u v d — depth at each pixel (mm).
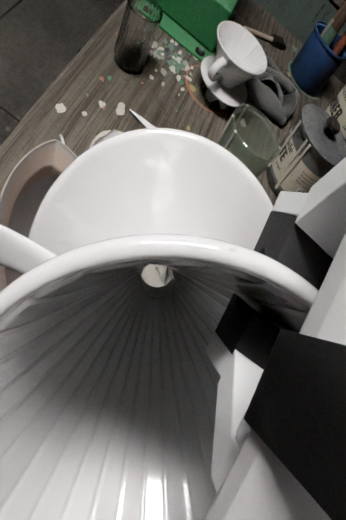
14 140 549
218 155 135
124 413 147
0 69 1650
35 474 115
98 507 129
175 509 135
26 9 1858
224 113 788
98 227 141
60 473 123
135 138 131
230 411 75
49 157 386
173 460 143
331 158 664
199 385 152
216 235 145
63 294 86
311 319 52
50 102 603
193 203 140
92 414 138
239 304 94
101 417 141
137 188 136
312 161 677
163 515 134
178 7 802
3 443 103
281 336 56
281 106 849
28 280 69
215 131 753
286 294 74
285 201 94
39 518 115
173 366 160
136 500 135
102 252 67
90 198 137
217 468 70
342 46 906
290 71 987
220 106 783
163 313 172
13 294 70
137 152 133
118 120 652
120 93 679
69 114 611
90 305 128
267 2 1371
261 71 708
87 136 610
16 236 121
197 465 140
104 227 141
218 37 685
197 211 141
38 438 117
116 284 141
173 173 136
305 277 88
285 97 859
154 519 134
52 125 588
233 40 748
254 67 742
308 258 88
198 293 152
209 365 151
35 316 85
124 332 159
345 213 76
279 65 973
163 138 132
